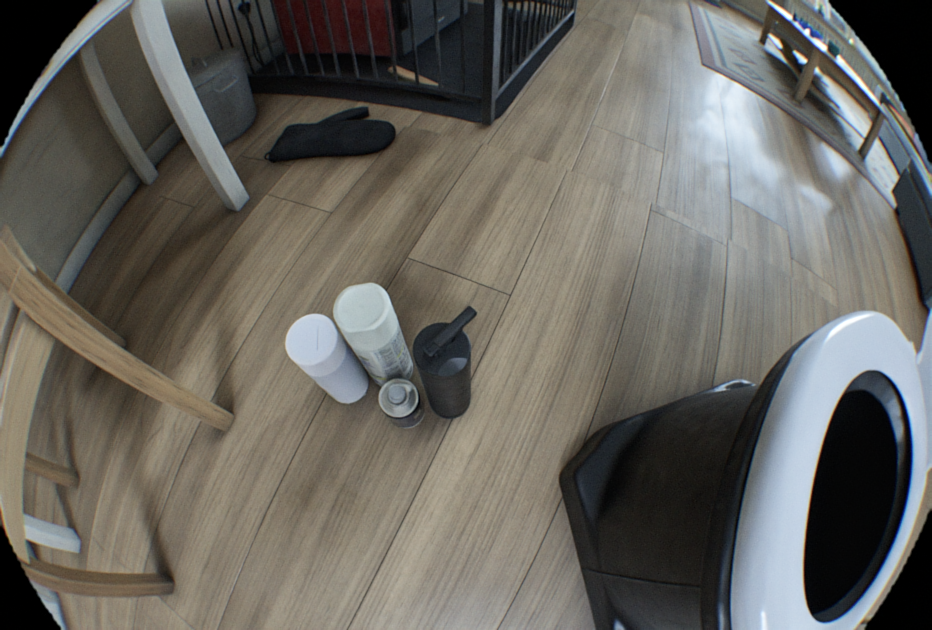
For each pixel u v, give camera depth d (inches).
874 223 32.28
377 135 32.28
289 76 35.52
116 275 28.81
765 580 6.09
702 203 30.55
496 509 21.43
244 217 30.37
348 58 41.20
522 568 19.97
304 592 19.18
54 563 15.79
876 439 10.75
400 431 23.31
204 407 20.21
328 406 23.92
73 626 11.90
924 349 7.54
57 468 17.96
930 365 6.97
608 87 37.83
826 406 7.76
